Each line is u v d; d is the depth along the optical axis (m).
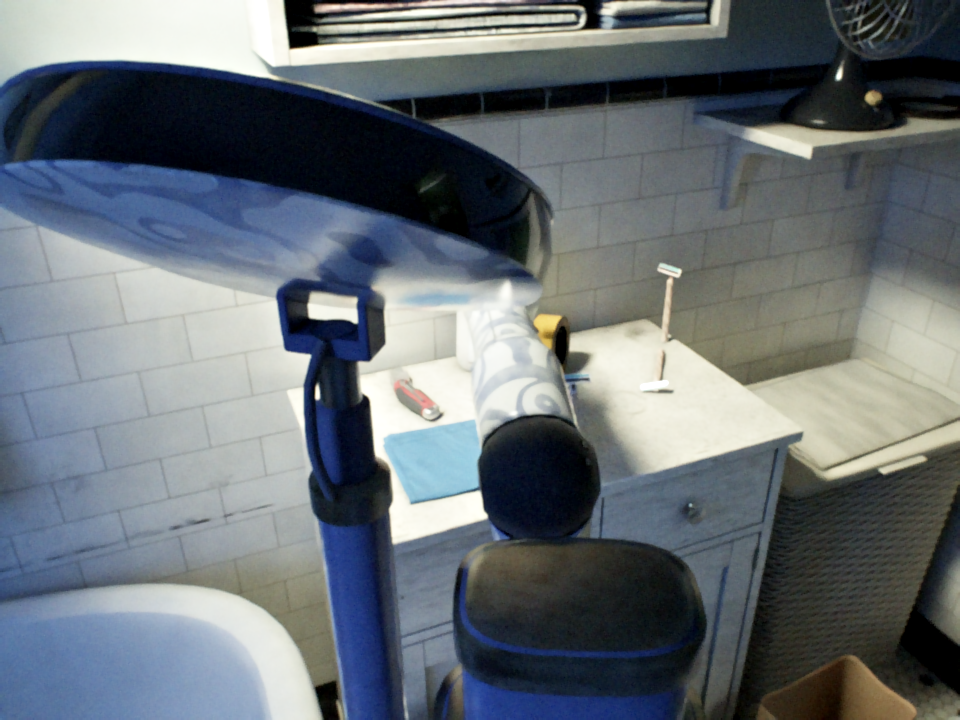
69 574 1.268
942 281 1.528
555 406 0.615
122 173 0.290
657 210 1.402
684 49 1.285
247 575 1.402
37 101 0.304
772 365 1.692
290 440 1.317
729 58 1.324
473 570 0.465
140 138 0.285
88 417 1.169
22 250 1.038
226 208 0.305
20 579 1.239
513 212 0.346
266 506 1.355
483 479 0.585
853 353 1.771
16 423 1.132
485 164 0.332
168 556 1.323
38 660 1.171
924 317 1.581
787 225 1.536
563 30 1.024
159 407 1.204
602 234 1.379
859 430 1.423
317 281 0.393
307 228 0.315
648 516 1.093
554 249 1.355
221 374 1.220
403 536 0.930
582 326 1.450
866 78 1.437
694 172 1.397
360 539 0.539
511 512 0.571
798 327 1.672
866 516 1.432
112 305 1.113
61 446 1.172
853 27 1.181
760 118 1.288
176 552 1.326
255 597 1.430
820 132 1.189
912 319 1.608
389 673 0.608
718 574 1.227
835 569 1.475
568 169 1.298
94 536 1.256
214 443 1.266
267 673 1.055
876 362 1.715
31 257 1.046
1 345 1.079
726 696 1.380
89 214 0.342
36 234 1.037
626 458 1.064
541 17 1.004
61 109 0.295
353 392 0.502
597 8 1.047
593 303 1.437
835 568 1.475
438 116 1.161
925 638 1.726
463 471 1.036
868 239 1.639
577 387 1.236
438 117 1.162
